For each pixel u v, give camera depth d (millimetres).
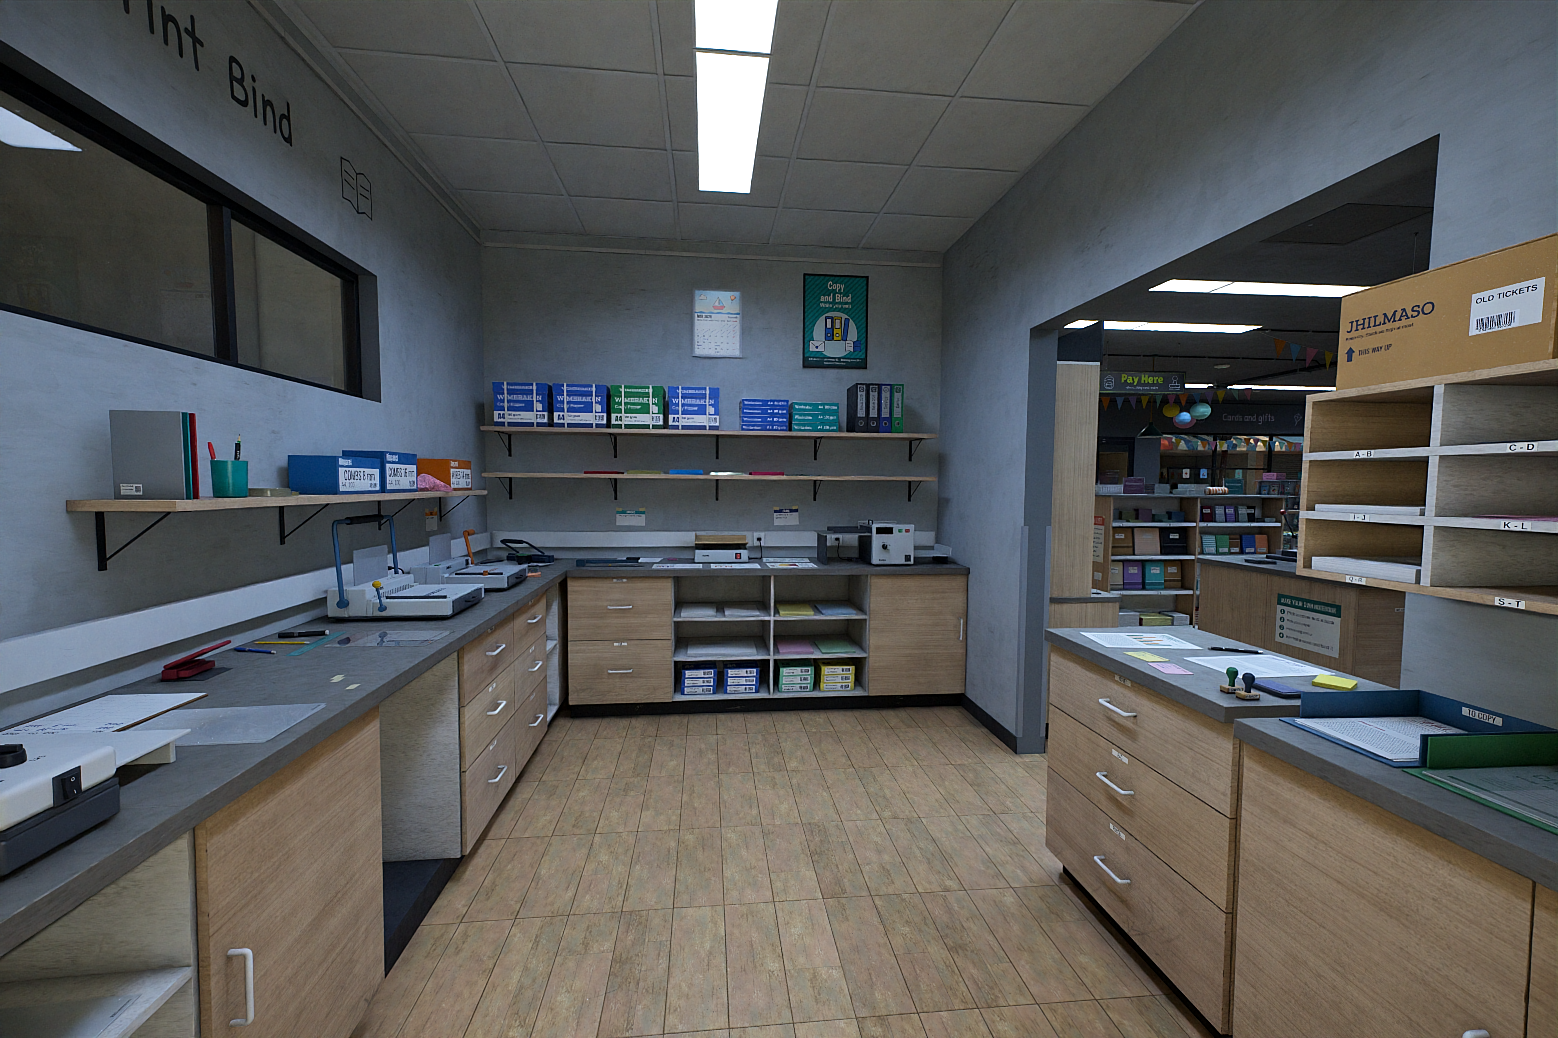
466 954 2030
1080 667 2231
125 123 1728
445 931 2132
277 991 1337
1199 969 1705
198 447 1930
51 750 999
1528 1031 1002
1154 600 6389
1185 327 6764
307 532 2447
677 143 3188
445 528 3727
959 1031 1759
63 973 1123
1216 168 2178
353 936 1619
